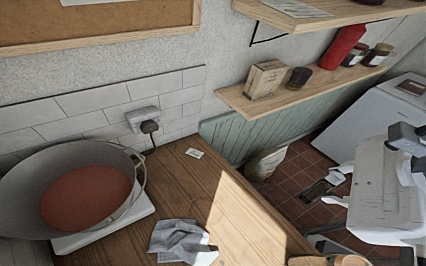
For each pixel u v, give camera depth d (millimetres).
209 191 686
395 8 527
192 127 815
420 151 205
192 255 522
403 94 1329
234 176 735
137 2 360
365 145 335
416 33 1283
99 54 407
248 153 1576
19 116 421
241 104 648
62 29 337
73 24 339
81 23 344
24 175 481
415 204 219
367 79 1591
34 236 385
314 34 728
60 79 409
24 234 390
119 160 556
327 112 1821
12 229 404
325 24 409
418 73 1566
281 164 1838
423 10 600
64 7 316
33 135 475
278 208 1547
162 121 682
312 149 1998
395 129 218
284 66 592
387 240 225
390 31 1050
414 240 206
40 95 415
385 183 263
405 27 1109
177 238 561
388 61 1478
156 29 413
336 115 2141
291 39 684
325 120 2065
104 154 560
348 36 736
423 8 588
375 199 253
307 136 2119
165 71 526
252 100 666
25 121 436
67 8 318
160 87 553
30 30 318
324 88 758
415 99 1299
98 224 403
